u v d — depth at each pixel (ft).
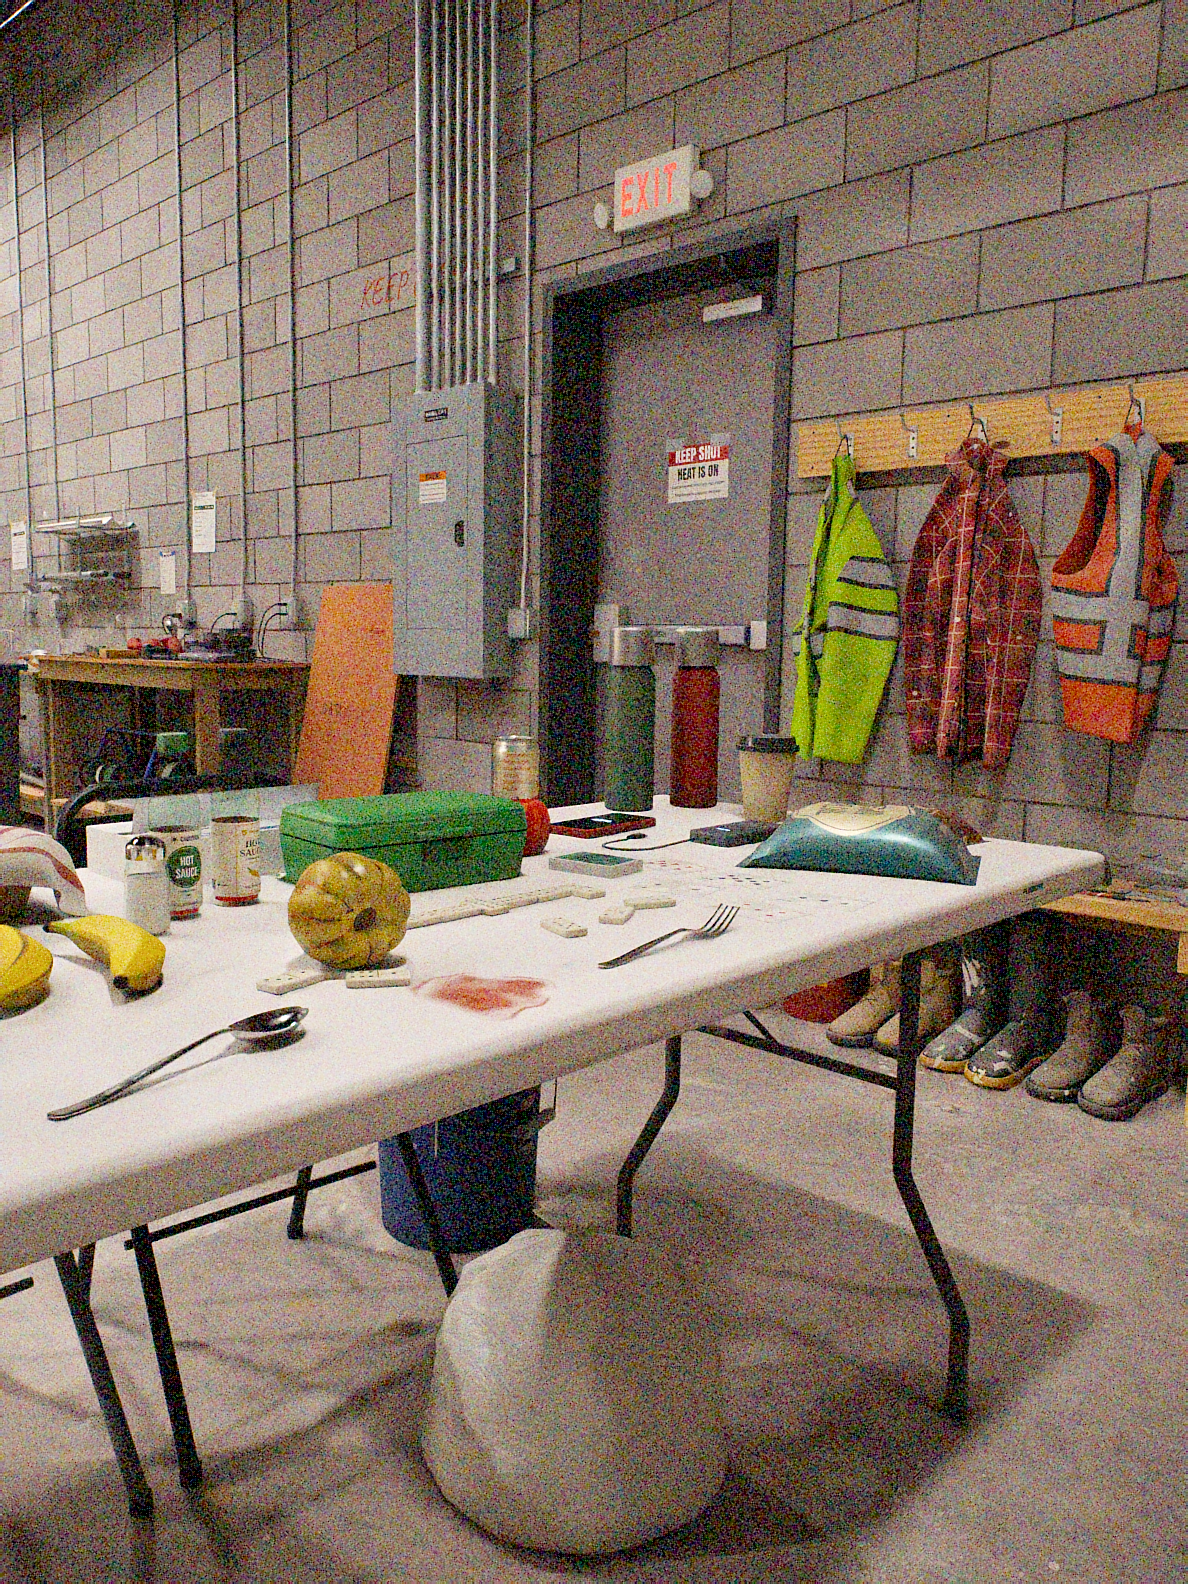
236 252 17.408
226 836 3.763
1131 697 8.800
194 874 3.616
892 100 10.277
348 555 16.206
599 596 14.042
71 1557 4.286
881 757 10.843
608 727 6.041
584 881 4.292
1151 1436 5.041
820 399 10.989
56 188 21.397
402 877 4.004
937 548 10.045
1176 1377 5.451
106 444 20.833
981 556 9.595
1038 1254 6.531
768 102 11.121
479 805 4.212
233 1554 4.312
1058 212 9.419
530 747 5.509
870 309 10.570
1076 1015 9.099
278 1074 2.368
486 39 13.612
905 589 10.549
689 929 3.453
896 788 10.796
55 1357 5.461
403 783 15.756
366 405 15.673
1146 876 9.322
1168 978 9.268
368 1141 2.367
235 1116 2.168
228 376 17.941
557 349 13.278
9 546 24.097
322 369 16.283
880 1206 7.057
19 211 22.544
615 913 3.694
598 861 4.442
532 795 5.537
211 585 18.815
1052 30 9.315
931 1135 8.087
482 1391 4.341
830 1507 4.596
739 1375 5.412
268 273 16.998
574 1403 4.221
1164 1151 7.893
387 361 15.303
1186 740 9.040
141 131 19.161
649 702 5.997
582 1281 4.430
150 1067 2.309
